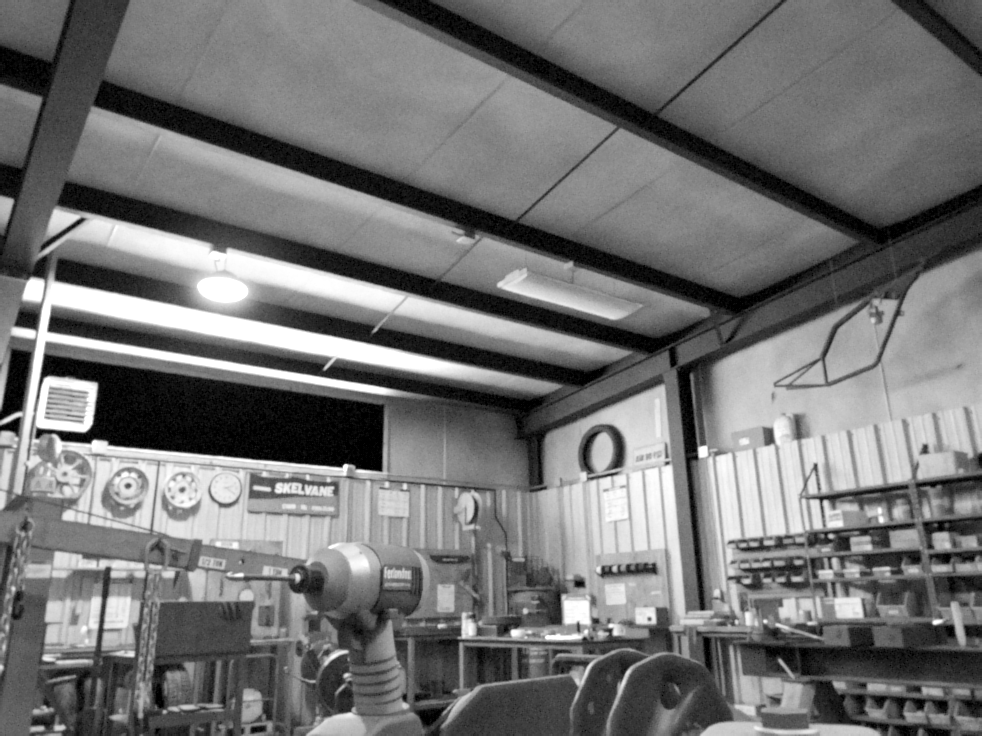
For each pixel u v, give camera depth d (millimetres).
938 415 5895
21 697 2720
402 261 6361
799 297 6911
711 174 5539
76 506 6589
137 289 6262
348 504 8042
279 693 7197
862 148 5362
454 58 4317
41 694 6115
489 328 7693
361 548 638
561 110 4779
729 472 7329
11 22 3866
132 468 6787
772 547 6797
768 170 5588
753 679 6779
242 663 4788
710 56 4425
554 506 9242
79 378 6974
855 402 6593
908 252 6182
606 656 698
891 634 3452
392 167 5204
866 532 6186
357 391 8674
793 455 6819
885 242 6438
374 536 8176
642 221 6031
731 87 4689
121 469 6724
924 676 3465
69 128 3848
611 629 5343
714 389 7801
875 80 4732
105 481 6777
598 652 8295
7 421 6555
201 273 6283
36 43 4012
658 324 7933
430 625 8303
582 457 9024
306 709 7304
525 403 9897
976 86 4875
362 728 601
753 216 6094
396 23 4055
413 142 4955
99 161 4895
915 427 6018
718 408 7723
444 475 9069
